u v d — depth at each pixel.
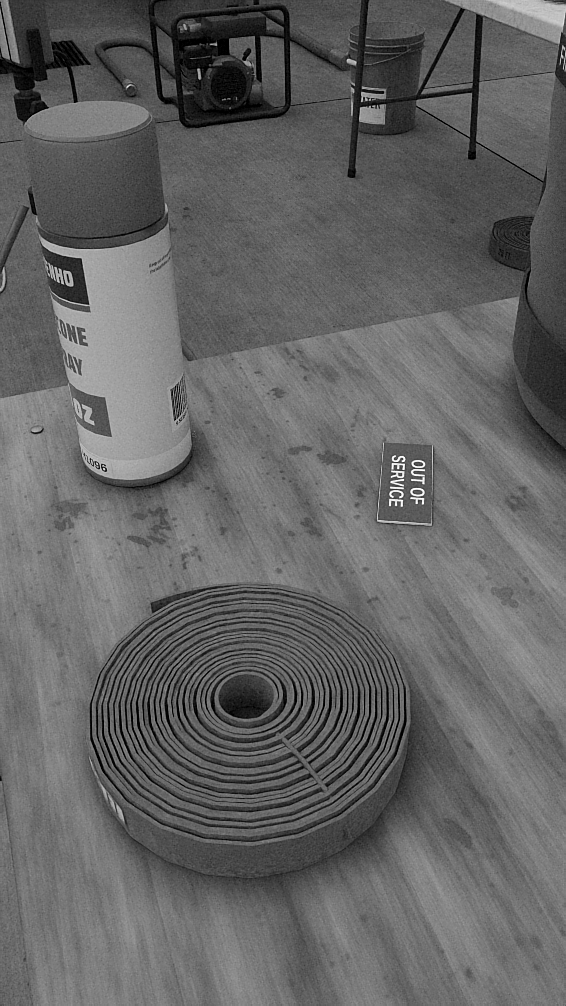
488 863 0.347
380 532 0.498
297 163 3.493
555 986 0.312
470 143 3.450
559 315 0.515
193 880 0.345
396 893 0.339
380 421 0.582
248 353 0.653
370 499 0.520
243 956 0.322
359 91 3.178
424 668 0.423
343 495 0.524
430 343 0.658
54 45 5.099
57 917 0.335
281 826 0.335
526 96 4.116
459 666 0.423
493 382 0.615
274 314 2.535
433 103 4.065
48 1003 0.311
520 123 3.813
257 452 0.559
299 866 0.345
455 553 0.483
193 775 0.353
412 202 3.156
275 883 0.343
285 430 0.576
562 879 0.342
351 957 0.321
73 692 0.416
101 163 0.419
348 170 3.348
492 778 0.376
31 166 0.433
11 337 2.466
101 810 0.369
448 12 5.529
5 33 1.719
